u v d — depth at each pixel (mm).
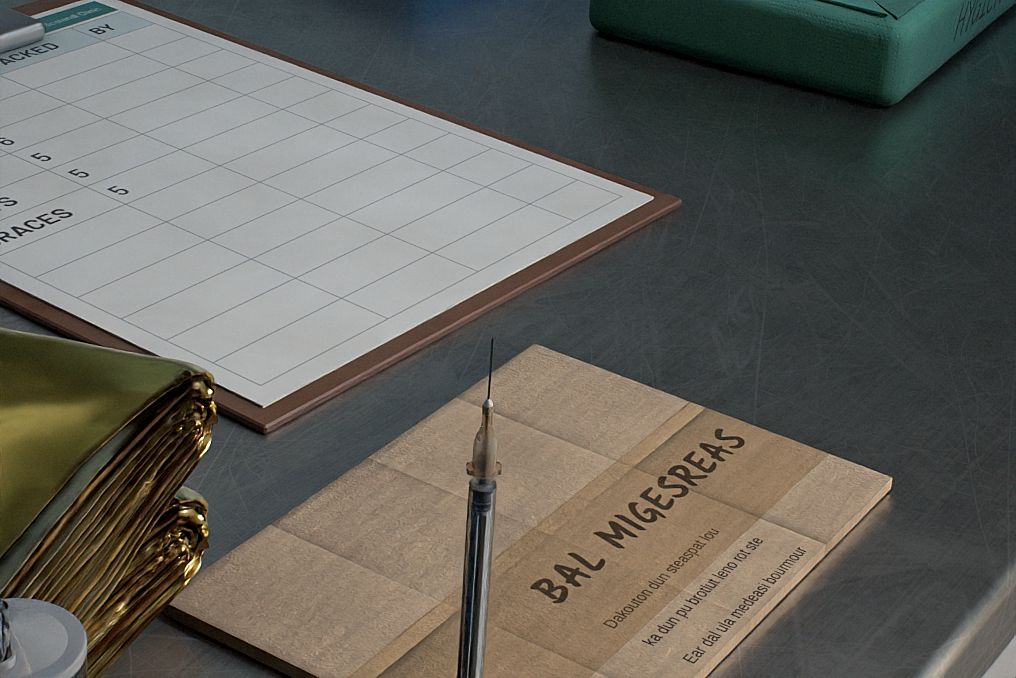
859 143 876
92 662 526
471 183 807
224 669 544
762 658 563
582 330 718
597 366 696
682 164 845
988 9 990
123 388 533
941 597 593
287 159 816
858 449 661
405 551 588
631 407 665
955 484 646
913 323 738
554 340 710
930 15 915
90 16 937
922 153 871
